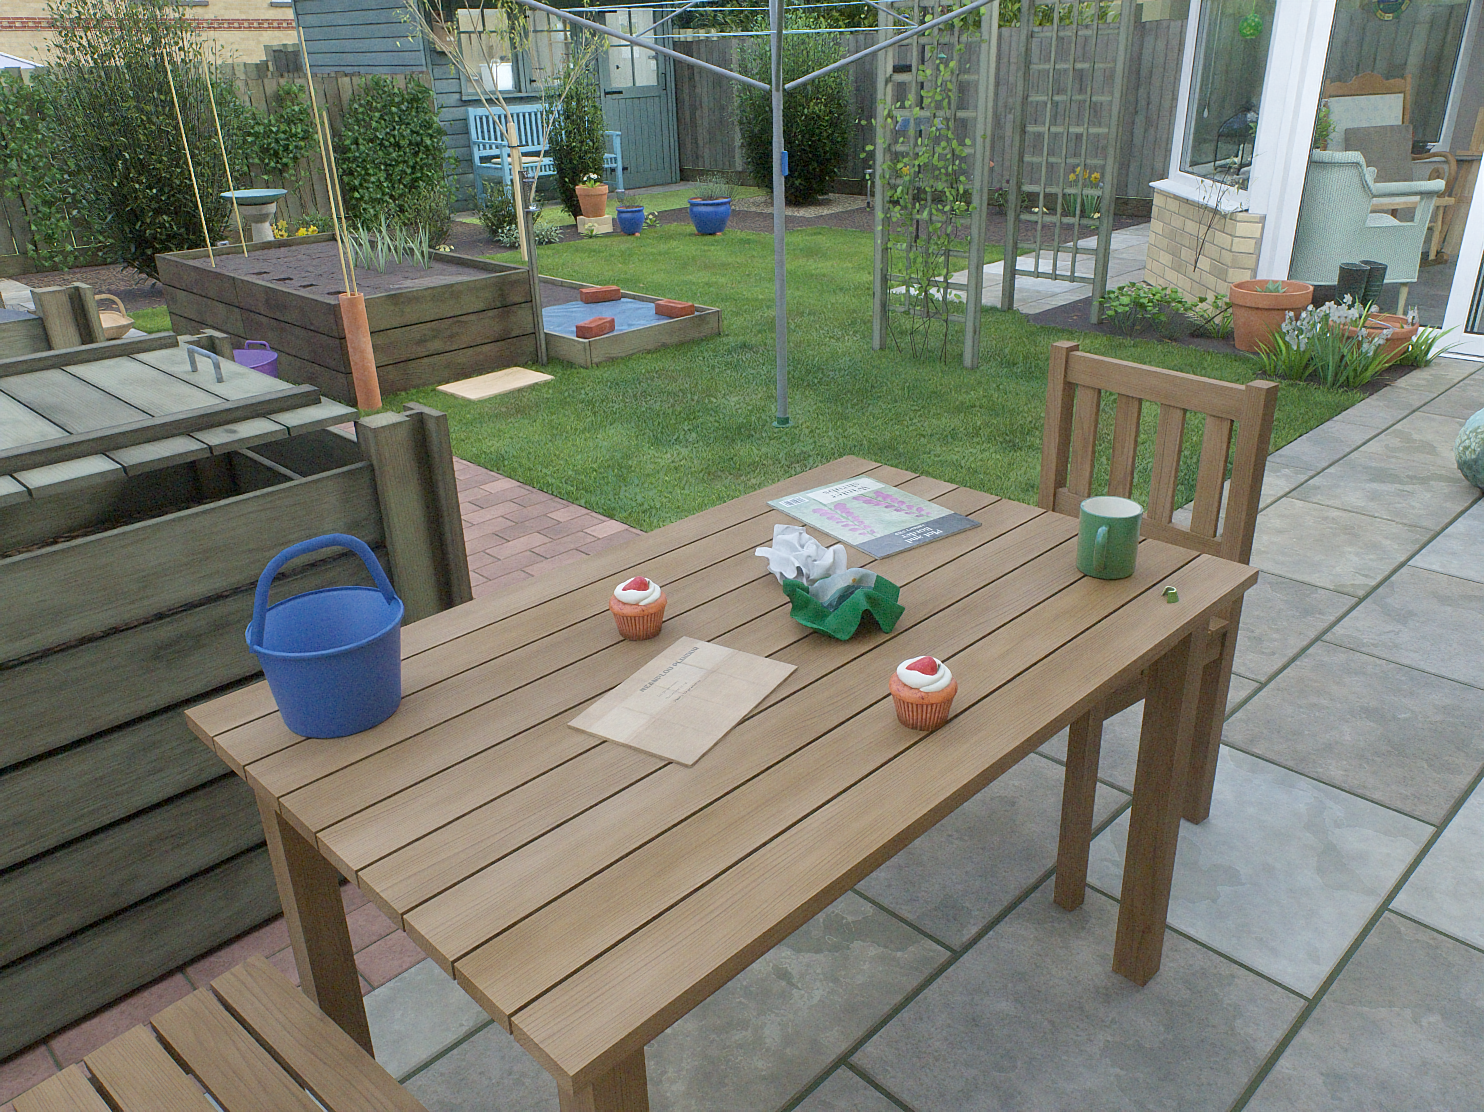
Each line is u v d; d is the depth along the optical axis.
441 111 10.236
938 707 1.246
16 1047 1.816
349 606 1.377
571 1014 0.912
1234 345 5.578
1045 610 1.520
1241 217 5.708
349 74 11.165
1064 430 2.267
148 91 7.452
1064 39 9.469
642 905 1.023
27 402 2.055
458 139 10.980
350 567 1.989
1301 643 2.898
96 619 1.720
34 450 1.716
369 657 1.264
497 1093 1.729
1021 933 1.996
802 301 6.832
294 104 9.475
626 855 1.091
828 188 10.814
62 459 1.743
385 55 11.010
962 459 4.217
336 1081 1.209
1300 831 2.230
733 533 1.793
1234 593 1.573
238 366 2.254
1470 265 5.133
